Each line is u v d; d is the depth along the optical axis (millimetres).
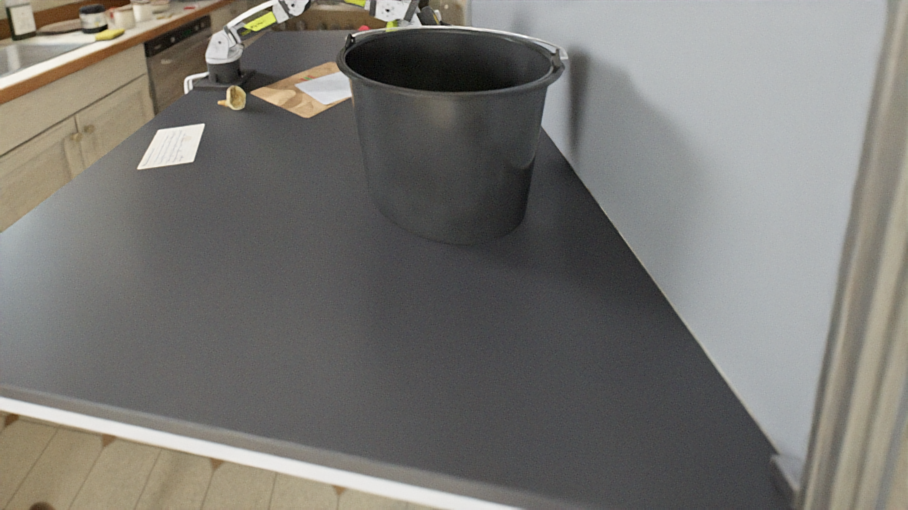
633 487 281
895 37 201
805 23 265
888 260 208
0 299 469
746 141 314
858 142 236
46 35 1696
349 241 523
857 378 223
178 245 535
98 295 466
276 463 337
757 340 310
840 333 232
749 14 307
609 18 516
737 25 319
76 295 468
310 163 708
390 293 444
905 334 213
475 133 456
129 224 582
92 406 355
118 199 642
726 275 338
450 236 503
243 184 660
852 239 223
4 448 991
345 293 447
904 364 216
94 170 732
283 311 431
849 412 228
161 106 1791
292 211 587
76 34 1644
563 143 681
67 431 1017
